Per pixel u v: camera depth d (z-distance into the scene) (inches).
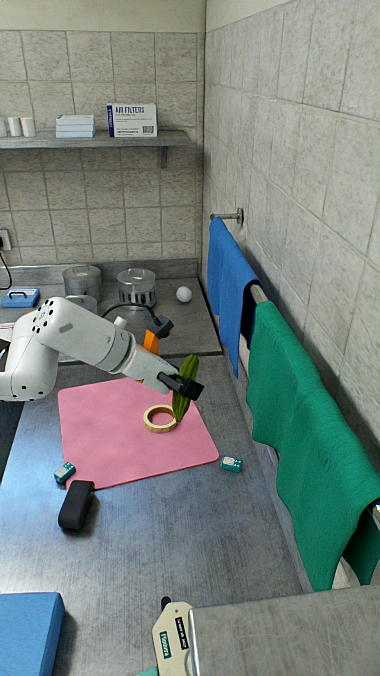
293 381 23.72
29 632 28.25
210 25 58.77
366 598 10.52
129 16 60.50
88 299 62.51
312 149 28.21
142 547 35.82
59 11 59.27
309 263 29.84
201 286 82.47
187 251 79.15
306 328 31.15
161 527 37.37
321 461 20.04
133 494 40.21
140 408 49.98
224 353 58.49
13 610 29.41
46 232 74.22
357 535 20.10
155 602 32.18
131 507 39.04
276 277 37.20
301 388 21.90
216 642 9.70
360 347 23.57
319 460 20.16
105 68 63.22
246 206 45.66
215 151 60.54
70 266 76.93
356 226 23.18
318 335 29.10
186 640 28.79
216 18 54.75
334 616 10.18
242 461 43.62
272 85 35.15
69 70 62.81
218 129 57.58
